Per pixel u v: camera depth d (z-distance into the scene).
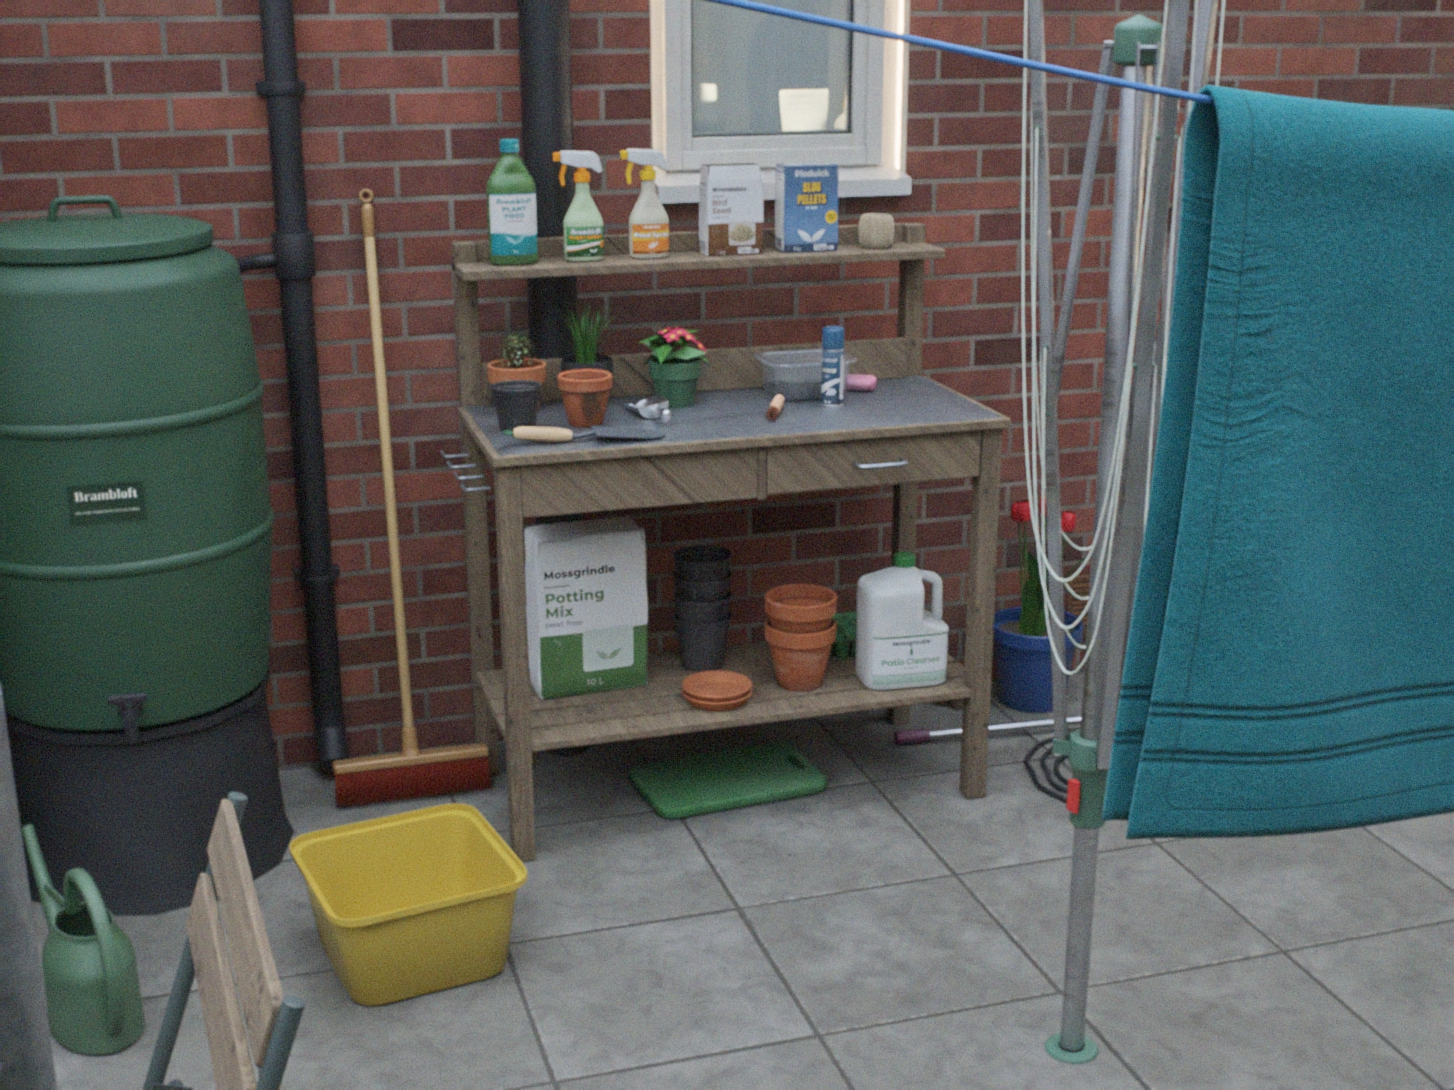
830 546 4.270
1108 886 3.478
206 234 3.239
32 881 3.426
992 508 3.662
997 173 4.117
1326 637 1.056
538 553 3.636
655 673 3.876
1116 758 1.083
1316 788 1.083
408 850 3.347
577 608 3.690
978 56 0.891
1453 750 1.127
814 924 3.340
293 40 3.513
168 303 3.104
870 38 3.976
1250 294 0.968
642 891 3.465
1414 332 1.016
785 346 3.862
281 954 3.237
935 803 3.840
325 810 3.808
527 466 3.342
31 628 3.197
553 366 3.720
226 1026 1.575
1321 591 1.046
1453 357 1.031
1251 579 1.019
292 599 3.914
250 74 3.571
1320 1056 2.916
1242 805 1.073
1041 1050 2.938
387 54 3.639
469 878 3.365
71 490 3.090
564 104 3.655
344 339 3.782
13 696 3.296
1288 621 1.037
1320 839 3.669
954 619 4.432
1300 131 0.952
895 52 4.021
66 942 2.901
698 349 4.025
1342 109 0.968
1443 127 0.989
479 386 3.706
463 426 3.721
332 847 3.278
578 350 3.653
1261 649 1.035
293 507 3.855
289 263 3.615
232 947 1.623
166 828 3.364
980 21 3.997
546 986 3.131
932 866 3.563
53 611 3.171
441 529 3.969
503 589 3.396
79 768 3.308
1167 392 1.010
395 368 3.833
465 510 3.794
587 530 3.683
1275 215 0.960
